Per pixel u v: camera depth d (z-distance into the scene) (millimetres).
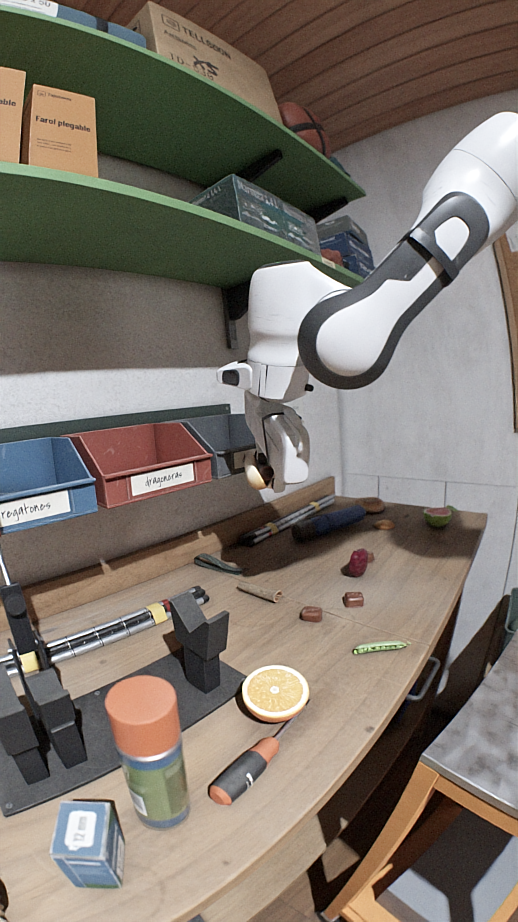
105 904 138
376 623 485
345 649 443
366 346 310
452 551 646
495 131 191
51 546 650
